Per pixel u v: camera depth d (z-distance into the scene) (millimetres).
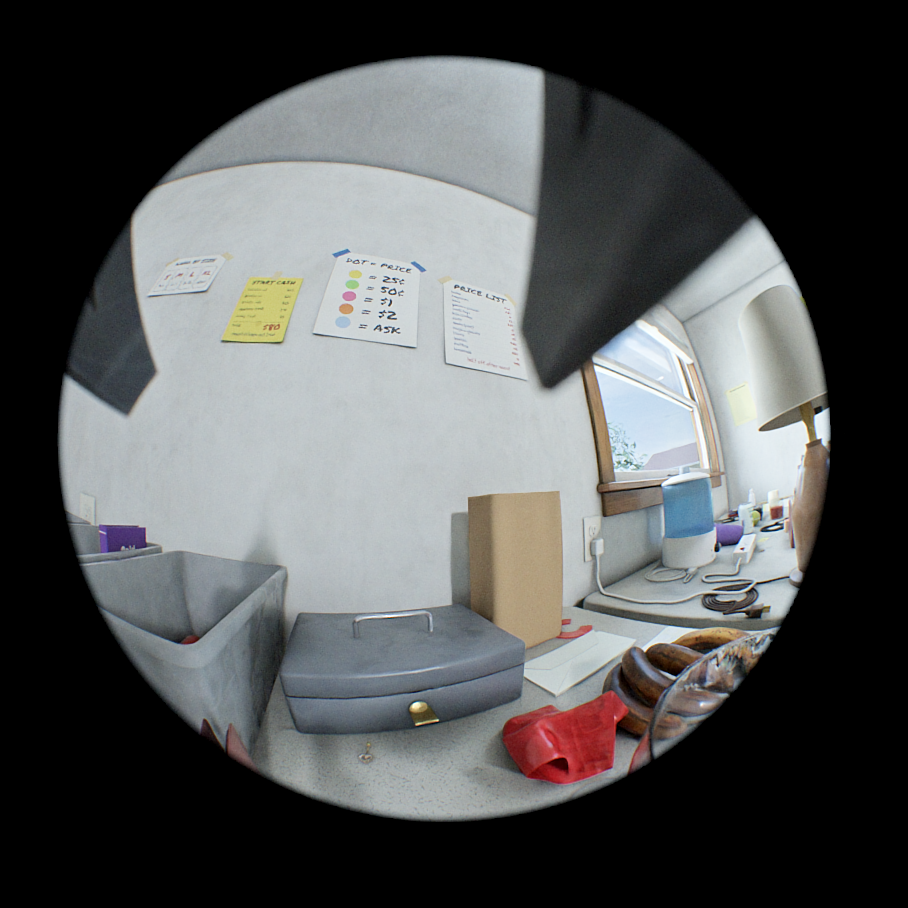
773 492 599
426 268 645
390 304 572
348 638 246
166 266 367
